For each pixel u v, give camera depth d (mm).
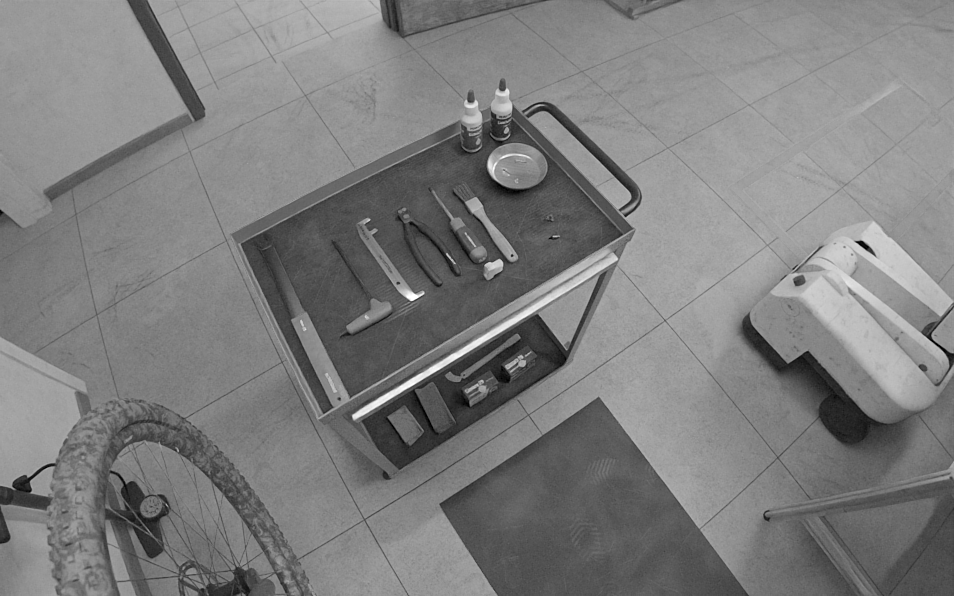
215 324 1757
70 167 2004
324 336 855
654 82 2349
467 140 1007
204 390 1643
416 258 912
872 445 1540
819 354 1425
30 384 1328
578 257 926
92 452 561
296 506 1477
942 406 1593
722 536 1429
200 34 2587
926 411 1587
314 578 1381
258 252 933
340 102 2274
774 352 1606
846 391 1392
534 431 1590
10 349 1289
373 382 818
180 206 2007
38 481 1146
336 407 765
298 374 805
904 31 2737
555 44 2474
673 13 2645
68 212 2009
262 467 1529
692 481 1509
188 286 1829
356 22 2577
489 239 944
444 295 890
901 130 2268
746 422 1592
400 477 1524
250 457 1543
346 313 875
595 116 2228
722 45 2517
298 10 2654
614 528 1446
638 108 2258
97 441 585
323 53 2453
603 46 2474
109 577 458
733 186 2049
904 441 1540
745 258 1886
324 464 1538
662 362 1693
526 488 1504
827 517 1438
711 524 1447
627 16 2606
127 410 711
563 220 964
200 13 2694
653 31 2552
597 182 2049
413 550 1425
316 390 811
